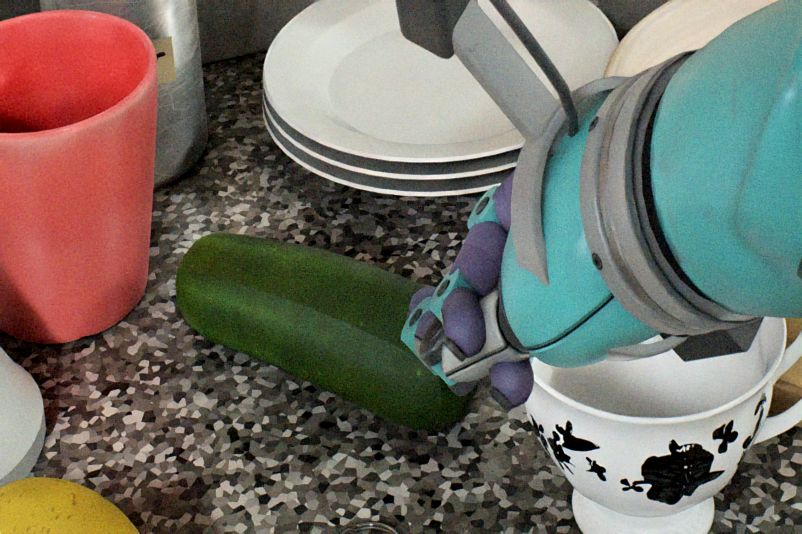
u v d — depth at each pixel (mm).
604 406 618
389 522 609
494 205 502
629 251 401
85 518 562
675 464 541
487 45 444
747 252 359
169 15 796
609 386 621
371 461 638
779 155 321
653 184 388
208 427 662
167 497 629
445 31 439
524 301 443
